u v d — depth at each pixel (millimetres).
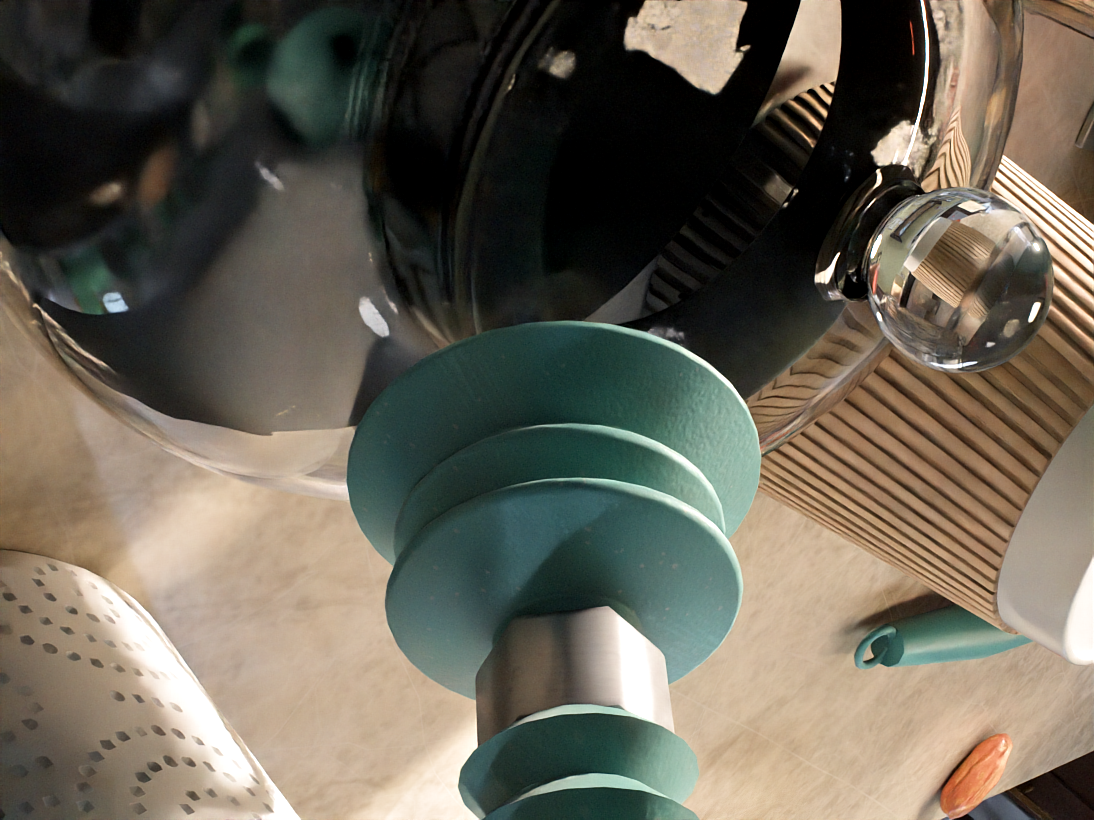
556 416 109
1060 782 1977
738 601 110
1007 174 308
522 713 96
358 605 323
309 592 311
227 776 233
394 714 352
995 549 280
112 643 248
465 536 103
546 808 89
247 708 319
